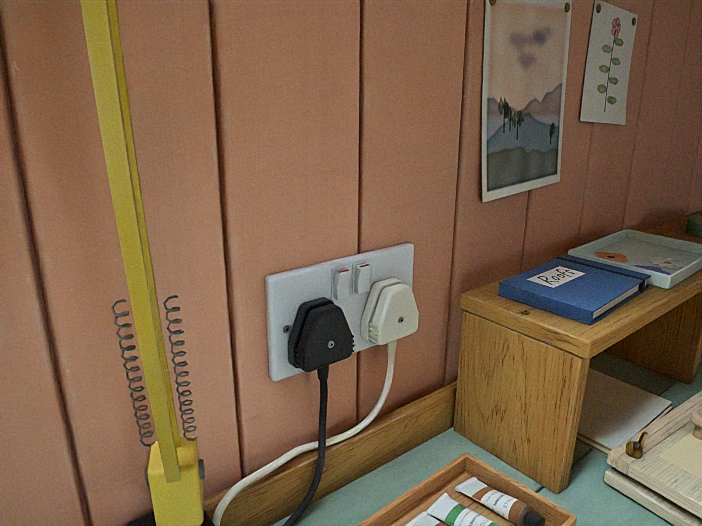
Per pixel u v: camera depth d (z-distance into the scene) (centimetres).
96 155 31.7
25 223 30.4
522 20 52.2
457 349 59.3
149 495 39.7
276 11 36.4
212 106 35.4
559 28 56.2
